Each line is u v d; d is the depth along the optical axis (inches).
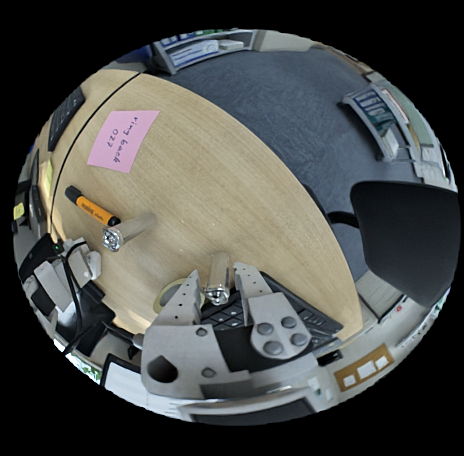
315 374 20.44
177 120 3.36
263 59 13.95
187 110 3.23
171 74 15.80
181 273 5.42
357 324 11.92
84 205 3.50
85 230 4.44
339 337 13.10
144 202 4.32
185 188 4.28
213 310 5.43
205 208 4.55
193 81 19.08
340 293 6.89
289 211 4.74
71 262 2.78
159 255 5.08
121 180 3.93
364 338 28.65
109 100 2.01
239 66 16.62
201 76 18.29
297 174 31.51
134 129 3.22
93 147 2.90
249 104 24.09
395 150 18.38
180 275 5.46
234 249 5.13
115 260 5.10
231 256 5.23
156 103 2.89
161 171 4.00
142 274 5.41
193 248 5.03
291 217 4.82
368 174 31.34
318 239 5.21
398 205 4.98
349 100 15.27
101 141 2.96
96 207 3.80
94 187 3.82
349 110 22.25
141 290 5.80
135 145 3.50
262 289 2.94
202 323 5.52
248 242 5.06
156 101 2.84
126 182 3.98
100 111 2.20
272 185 4.40
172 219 4.61
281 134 27.65
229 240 4.99
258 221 4.80
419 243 3.49
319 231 5.09
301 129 26.97
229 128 3.64
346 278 6.37
